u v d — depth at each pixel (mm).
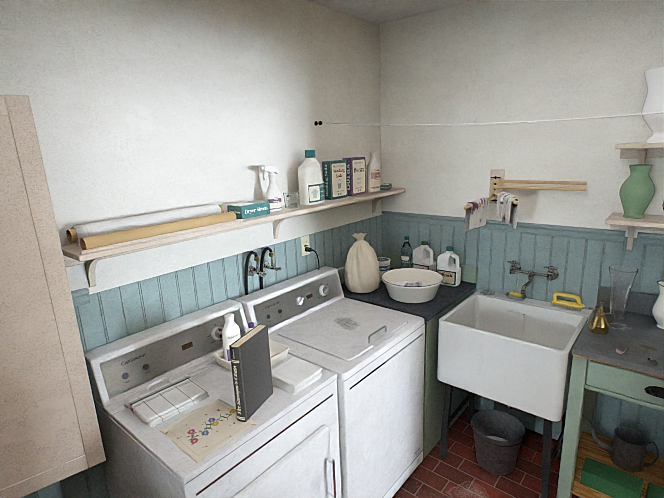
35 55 1346
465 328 2112
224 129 1918
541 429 2595
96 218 1550
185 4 1700
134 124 1609
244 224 1815
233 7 1870
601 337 1881
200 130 1826
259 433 1385
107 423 1527
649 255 2046
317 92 2349
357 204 2780
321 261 2574
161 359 1685
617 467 2103
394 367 1977
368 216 2897
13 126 1153
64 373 1342
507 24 2225
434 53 2511
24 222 1208
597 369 1779
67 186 1464
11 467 1299
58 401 1346
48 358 1307
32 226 1221
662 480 2016
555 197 2257
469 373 2153
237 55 1918
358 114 2658
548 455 2021
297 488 1525
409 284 2480
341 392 1697
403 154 2795
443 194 2672
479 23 2313
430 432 2456
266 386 1510
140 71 1600
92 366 1506
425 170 2716
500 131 2365
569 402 1881
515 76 2254
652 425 2199
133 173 1631
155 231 1519
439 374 2276
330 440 1706
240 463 1334
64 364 1337
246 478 1367
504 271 2528
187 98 1760
